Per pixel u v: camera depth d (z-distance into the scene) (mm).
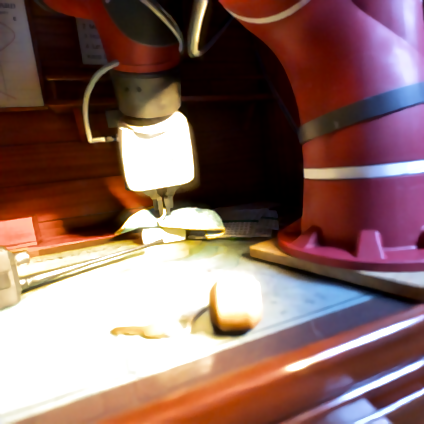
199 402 123
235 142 797
